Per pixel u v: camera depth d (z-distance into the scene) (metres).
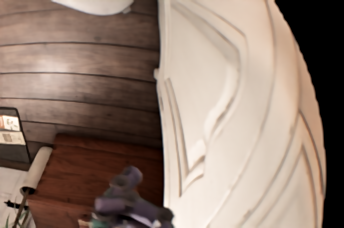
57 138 1.277
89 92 1.017
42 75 1.048
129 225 0.124
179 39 0.334
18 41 0.946
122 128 1.088
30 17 0.828
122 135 1.120
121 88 0.925
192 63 0.274
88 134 1.216
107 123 1.107
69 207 0.973
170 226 0.098
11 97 1.230
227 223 0.138
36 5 0.772
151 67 0.776
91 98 1.037
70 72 0.976
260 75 0.071
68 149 1.219
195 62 0.256
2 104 1.295
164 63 0.534
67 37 0.845
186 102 0.337
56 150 1.233
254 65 0.076
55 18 0.793
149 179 0.981
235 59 0.120
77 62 0.922
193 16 0.218
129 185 0.129
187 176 0.313
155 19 0.605
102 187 1.021
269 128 0.072
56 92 1.094
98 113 1.086
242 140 0.121
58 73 1.006
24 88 1.150
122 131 1.101
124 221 0.126
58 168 1.151
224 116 0.166
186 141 0.336
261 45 0.052
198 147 0.271
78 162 1.147
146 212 0.109
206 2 0.132
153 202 0.902
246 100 0.106
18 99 1.224
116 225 0.129
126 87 0.909
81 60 0.906
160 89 0.637
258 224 0.083
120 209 0.117
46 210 1.053
